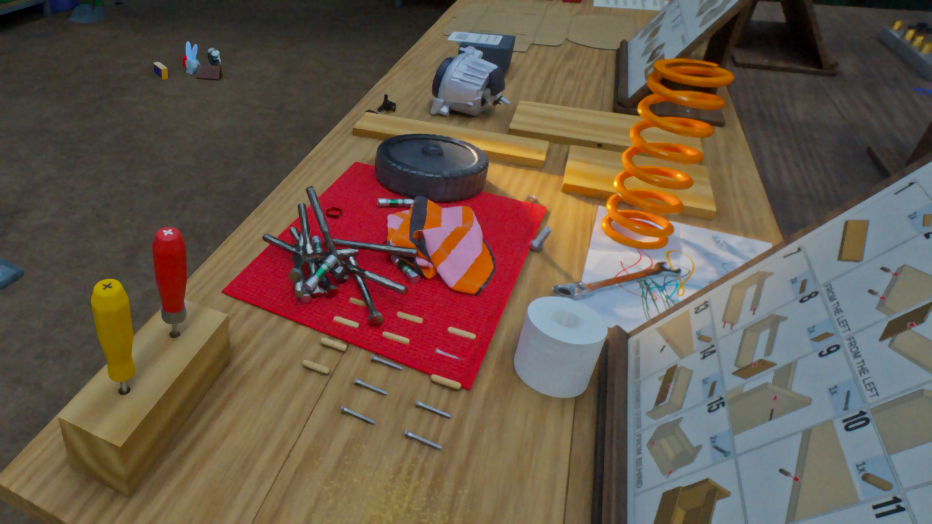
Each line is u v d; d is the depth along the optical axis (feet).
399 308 2.499
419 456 1.914
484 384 2.155
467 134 3.804
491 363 2.239
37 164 9.570
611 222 2.954
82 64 13.863
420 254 2.657
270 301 2.568
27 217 8.207
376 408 2.084
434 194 3.162
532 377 2.115
